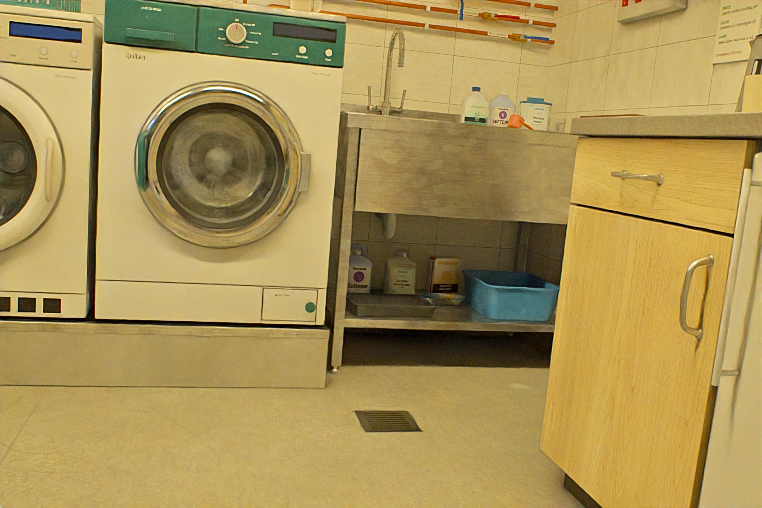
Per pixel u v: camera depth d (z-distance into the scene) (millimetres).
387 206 2514
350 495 1701
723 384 1198
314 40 2224
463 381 2631
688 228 1317
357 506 1652
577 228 1697
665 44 2369
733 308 1184
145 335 2265
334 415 2196
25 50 2050
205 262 2264
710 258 1240
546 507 1722
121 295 2225
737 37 2033
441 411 2307
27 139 2066
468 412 2318
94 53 2125
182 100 2128
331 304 2773
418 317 2675
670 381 1337
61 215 2147
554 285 2835
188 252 2247
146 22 2110
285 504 1633
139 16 2103
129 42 2108
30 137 2057
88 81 2105
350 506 1649
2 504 1523
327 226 2332
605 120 1561
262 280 2313
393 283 2950
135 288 2231
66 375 2231
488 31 3062
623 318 1496
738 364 1167
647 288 1420
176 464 1782
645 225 1436
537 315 2776
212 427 2026
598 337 1585
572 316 1700
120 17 2092
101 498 1586
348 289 2896
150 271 2231
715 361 1155
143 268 2225
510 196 2610
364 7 2972
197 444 1907
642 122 1427
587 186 1661
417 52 3051
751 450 1129
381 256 3159
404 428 2134
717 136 1231
